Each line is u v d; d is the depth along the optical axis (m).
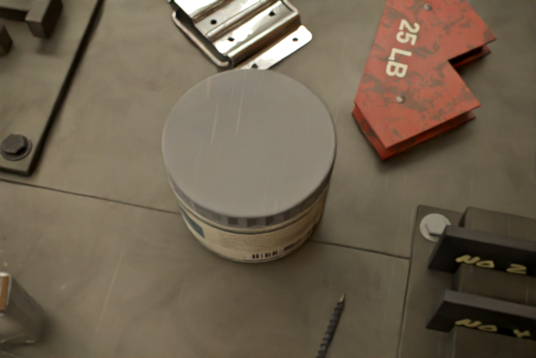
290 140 0.386
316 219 0.420
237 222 0.376
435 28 0.490
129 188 0.454
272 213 0.367
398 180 0.456
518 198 0.450
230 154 0.382
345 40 0.506
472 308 0.363
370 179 0.456
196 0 0.508
